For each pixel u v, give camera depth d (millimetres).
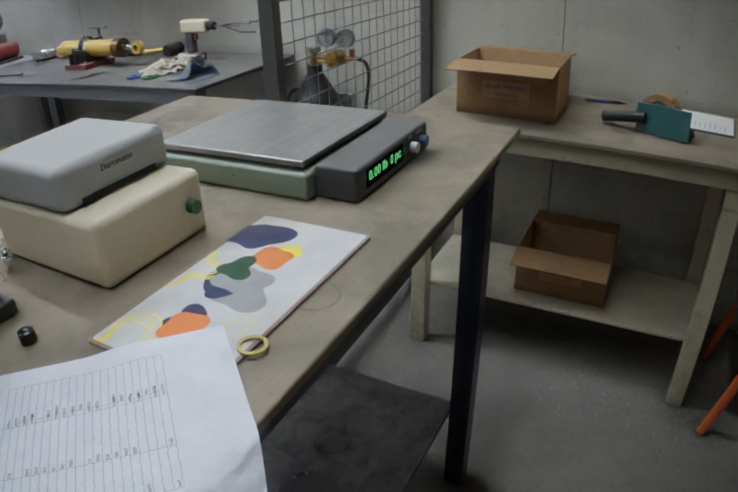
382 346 2095
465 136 1079
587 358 1963
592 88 1922
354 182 819
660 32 1726
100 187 675
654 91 1820
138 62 2545
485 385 1884
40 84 2350
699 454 1536
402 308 2295
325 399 1508
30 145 710
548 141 1534
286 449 1362
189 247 745
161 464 433
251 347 554
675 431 1627
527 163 2163
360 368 1996
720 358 1893
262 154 869
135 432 463
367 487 1253
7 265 713
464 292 1257
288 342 564
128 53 2488
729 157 1382
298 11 2330
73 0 2905
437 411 1448
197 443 452
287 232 759
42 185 633
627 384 1830
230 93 2685
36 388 512
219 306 617
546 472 1551
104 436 459
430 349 2065
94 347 567
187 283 661
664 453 1558
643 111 1530
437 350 2058
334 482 1124
